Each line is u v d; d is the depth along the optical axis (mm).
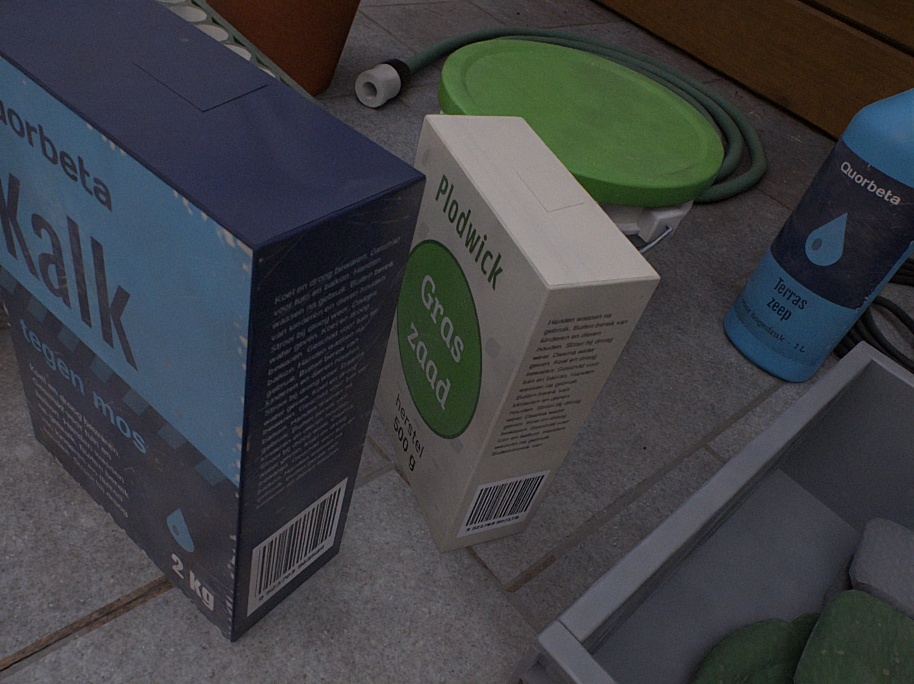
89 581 350
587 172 426
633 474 481
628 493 469
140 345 260
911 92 469
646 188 433
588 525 444
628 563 282
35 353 334
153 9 275
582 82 530
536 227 305
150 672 328
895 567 398
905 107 467
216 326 220
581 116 487
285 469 279
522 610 393
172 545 334
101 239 242
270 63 563
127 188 217
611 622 294
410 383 413
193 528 307
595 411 515
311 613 365
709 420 536
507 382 314
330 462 310
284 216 203
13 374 424
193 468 279
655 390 546
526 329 295
